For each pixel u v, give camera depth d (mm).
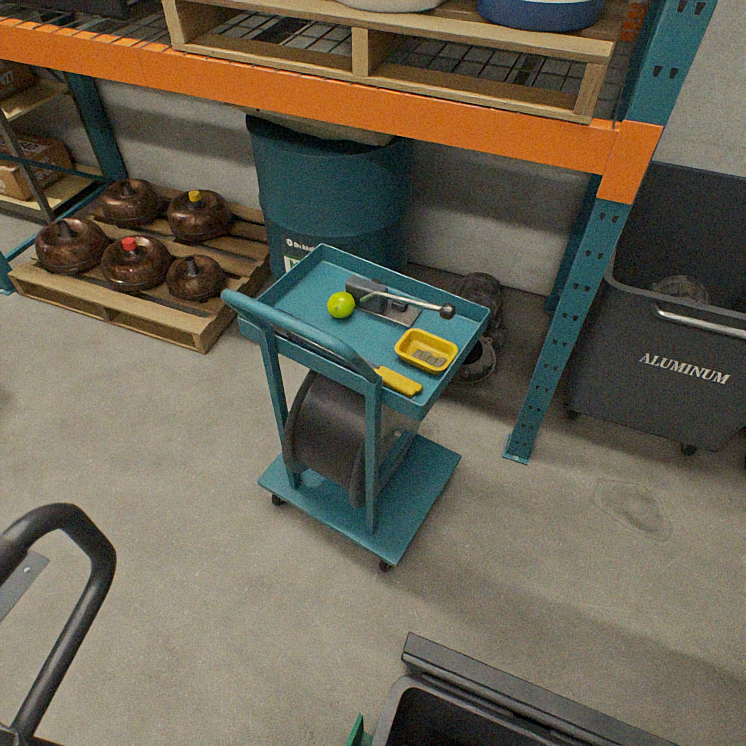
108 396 2148
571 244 2227
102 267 2323
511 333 2404
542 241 2373
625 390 1765
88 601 613
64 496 1859
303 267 1430
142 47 1364
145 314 2276
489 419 2092
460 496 1875
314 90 1270
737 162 1879
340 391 1394
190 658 1532
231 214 2672
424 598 1647
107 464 1944
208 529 1786
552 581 1685
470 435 2042
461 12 1165
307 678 1502
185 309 2485
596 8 1082
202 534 1774
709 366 1567
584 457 1984
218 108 2511
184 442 2009
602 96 1891
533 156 1188
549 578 1691
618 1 1262
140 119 2729
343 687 1489
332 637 1572
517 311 2499
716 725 1439
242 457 1969
